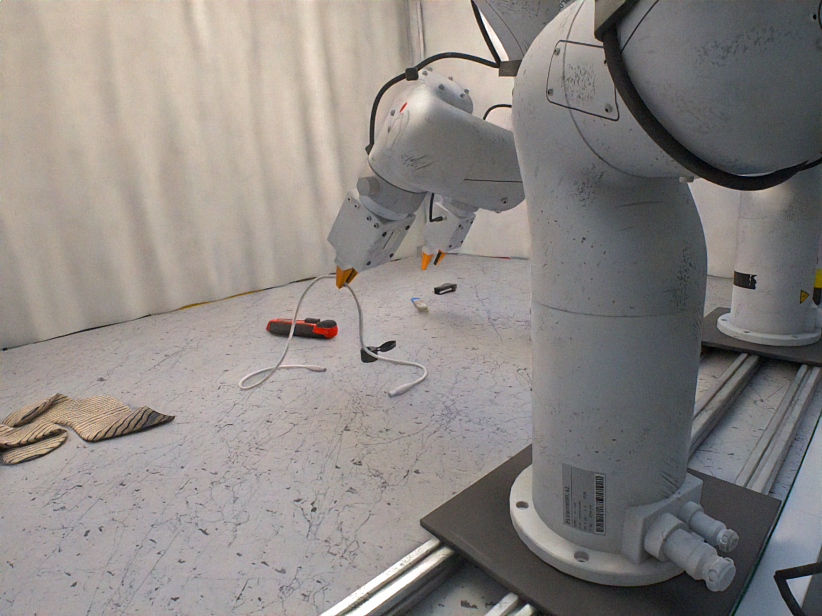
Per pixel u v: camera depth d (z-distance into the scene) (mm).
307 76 1328
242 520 364
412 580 269
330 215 1449
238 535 347
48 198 969
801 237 503
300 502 382
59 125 948
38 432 509
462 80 1442
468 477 396
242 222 1264
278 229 1347
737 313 579
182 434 515
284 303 1122
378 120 1505
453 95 412
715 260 996
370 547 326
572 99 191
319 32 1308
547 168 234
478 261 1449
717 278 979
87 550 336
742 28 119
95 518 375
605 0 152
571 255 224
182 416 560
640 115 149
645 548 238
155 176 1113
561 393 248
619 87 151
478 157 373
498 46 1313
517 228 1434
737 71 123
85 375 737
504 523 301
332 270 1492
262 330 907
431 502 368
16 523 370
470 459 422
